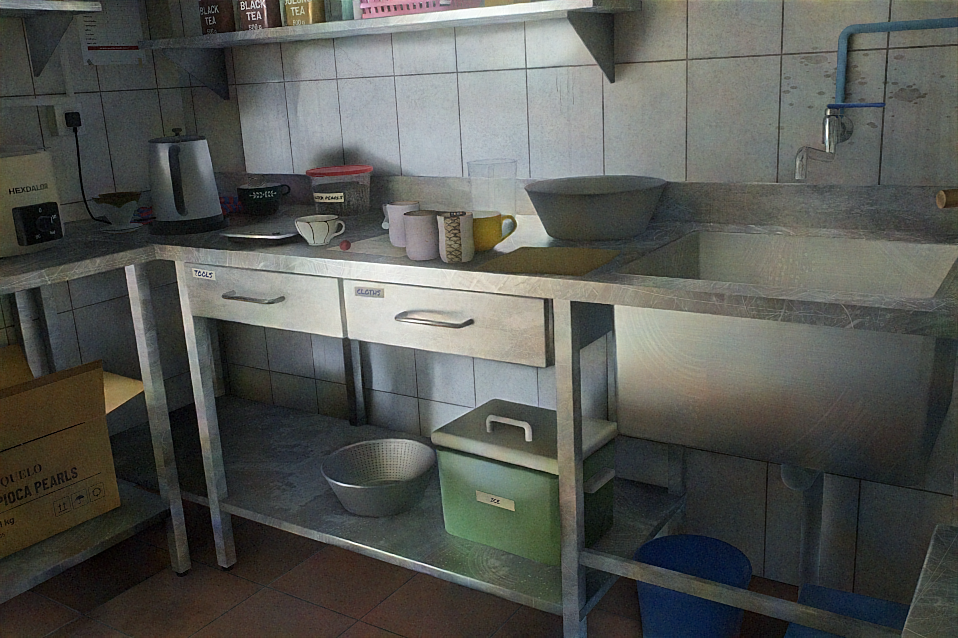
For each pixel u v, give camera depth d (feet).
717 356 4.898
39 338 8.264
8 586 6.264
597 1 5.855
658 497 7.047
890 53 5.683
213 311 6.734
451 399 8.338
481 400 8.149
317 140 8.448
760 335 4.734
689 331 4.947
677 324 4.974
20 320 7.883
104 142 8.620
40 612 7.119
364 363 8.827
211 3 8.155
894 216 5.843
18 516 6.712
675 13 6.351
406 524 6.834
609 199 5.869
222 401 9.721
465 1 7.047
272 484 7.640
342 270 5.914
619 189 6.696
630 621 6.600
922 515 6.279
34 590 7.441
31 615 7.084
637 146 6.747
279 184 8.076
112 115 8.663
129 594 7.306
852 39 5.781
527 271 5.231
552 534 6.059
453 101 7.529
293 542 7.994
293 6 7.657
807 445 4.759
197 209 7.279
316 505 7.218
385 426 8.883
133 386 7.553
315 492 7.448
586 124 6.928
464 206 7.649
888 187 5.820
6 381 7.602
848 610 5.406
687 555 6.228
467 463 6.341
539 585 5.931
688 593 5.162
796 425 4.762
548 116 7.086
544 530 6.087
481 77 7.327
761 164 6.285
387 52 7.769
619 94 6.723
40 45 7.803
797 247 5.895
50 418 6.786
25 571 6.451
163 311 9.384
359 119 8.115
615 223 5.995
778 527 6.886
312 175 7.614
